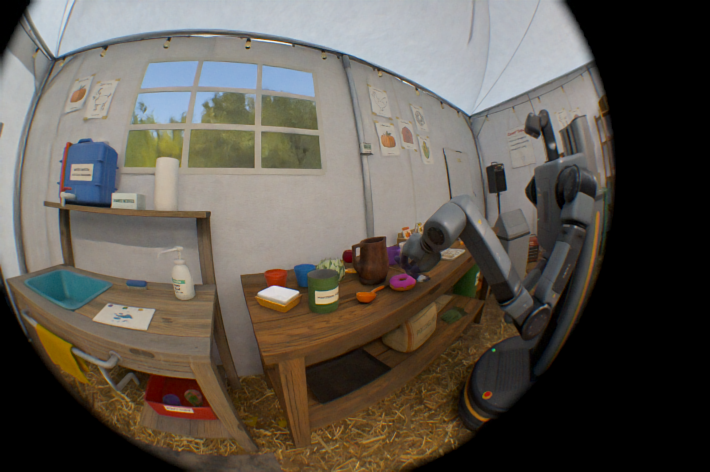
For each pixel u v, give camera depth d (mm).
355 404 366
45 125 488
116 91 784
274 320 449
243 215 963
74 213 579
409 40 1244
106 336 184
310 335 366
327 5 990
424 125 1680
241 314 847
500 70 1304
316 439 240
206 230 787
